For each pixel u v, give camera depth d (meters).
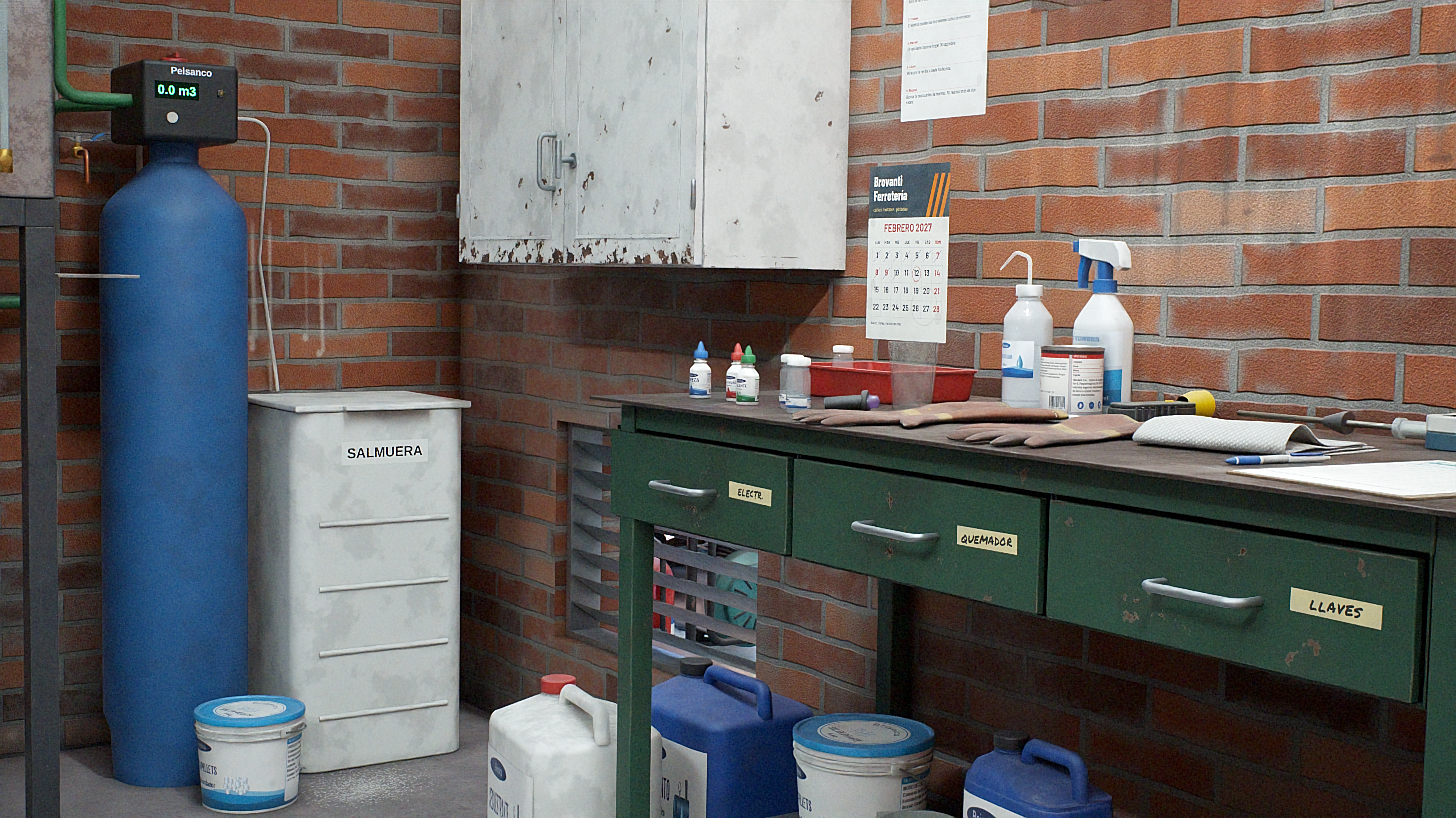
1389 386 2.239
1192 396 2.408
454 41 4.371
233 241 3.688
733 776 2.998
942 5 2.913
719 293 3.479
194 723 3.570
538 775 2.823
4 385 3.836
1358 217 2.270
